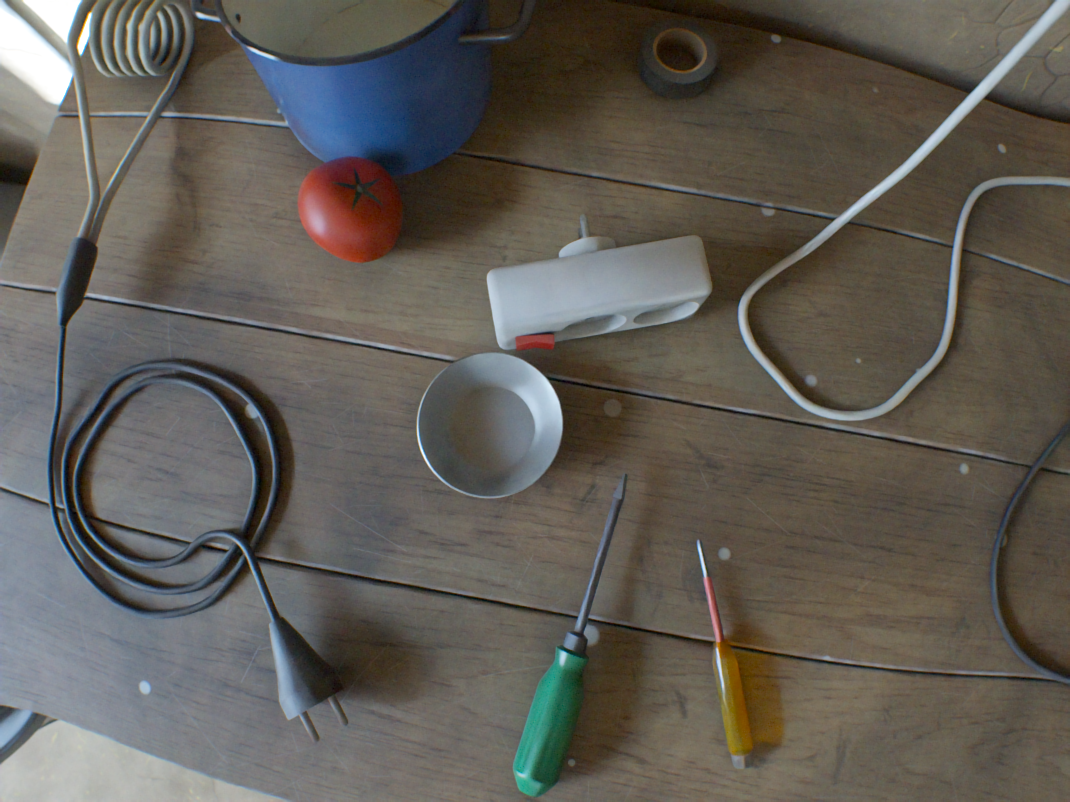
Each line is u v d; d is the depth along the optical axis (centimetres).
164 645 41.0
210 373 43.4
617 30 48.3
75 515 42.3
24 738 66.9
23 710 66.2
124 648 40.9
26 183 106.5
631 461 43.1
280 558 42.0
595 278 39.5
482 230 45.7
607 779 39.9
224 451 43.1
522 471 41.6
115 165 46.5
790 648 41.2
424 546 42.1
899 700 40.6
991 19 42.8
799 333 44.6
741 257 45.4
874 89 47.8
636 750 40.2
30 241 45.6
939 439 43.4
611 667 41.0
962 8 42.5
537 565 41.9
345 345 44.3
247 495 42.6
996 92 49.6
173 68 47.9
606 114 47.2
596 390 43.9
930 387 44.0
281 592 41.6
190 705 40.3
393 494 42.6
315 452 43.1
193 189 46.1
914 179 46.6
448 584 41.7
